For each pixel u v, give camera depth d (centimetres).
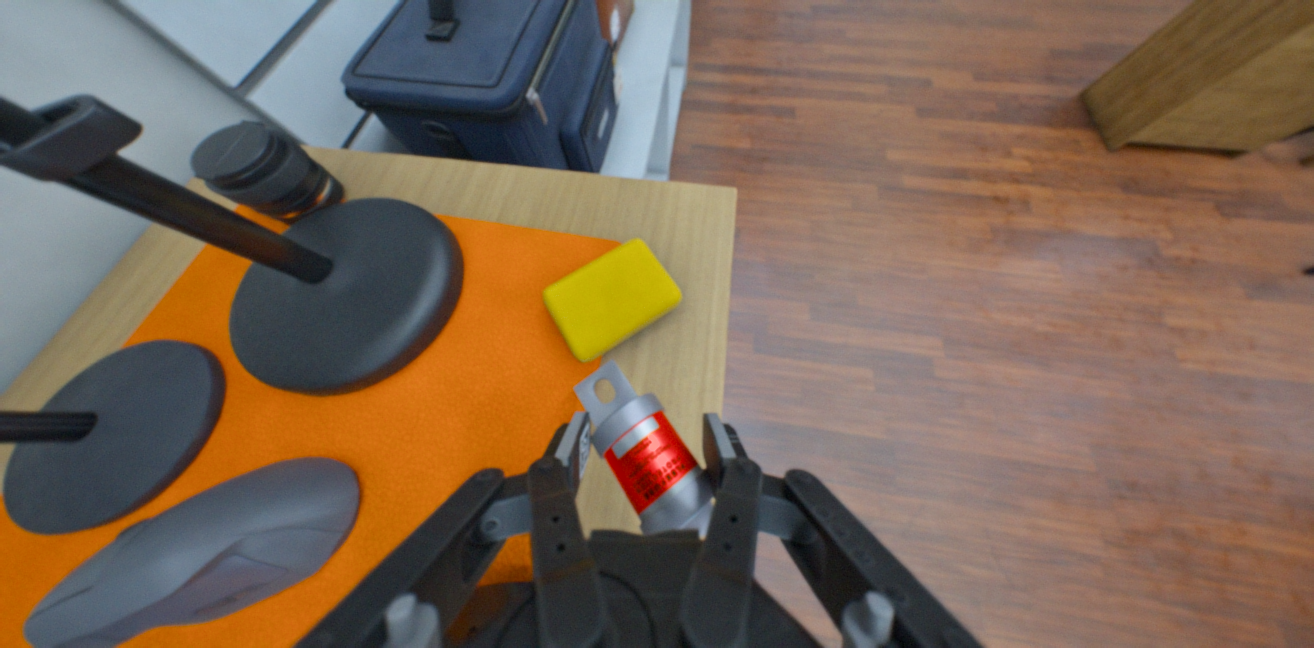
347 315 21.4
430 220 25.1
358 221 24.4
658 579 7.5
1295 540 81.1
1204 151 128.8
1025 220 119.1
